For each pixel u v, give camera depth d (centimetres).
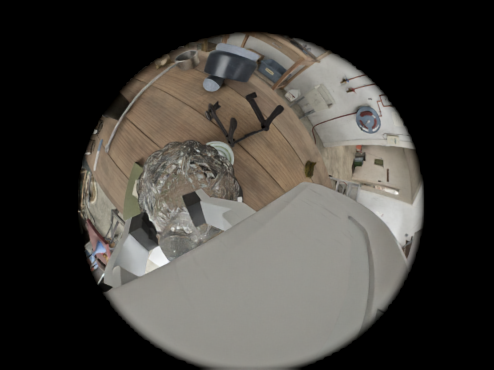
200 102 15.6
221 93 16.2
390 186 89.5
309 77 39.9
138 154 13.6
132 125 8.5
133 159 13.1
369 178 172.4
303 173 34.4
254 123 23.0
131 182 13.8
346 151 188.5
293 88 73.2
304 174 34.8
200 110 16.7
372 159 166.6
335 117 74.4
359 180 210.2
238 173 26.4
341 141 101.4
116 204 12.6
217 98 16.7
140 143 12.7
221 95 16.6
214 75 9.0
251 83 16.8
